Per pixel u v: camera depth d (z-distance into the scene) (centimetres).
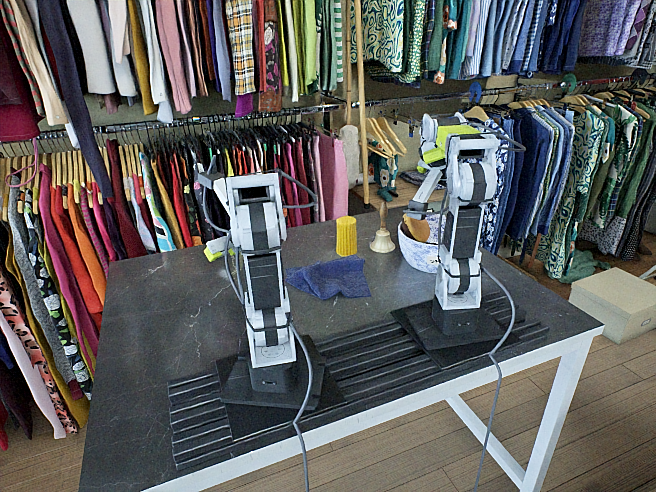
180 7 124.1
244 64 132.3
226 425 71.9
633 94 232.8
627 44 193.2
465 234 82.2
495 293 105.2
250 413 73.2
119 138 176.5
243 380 78.9
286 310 72.3
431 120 90.4
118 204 138.8
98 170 130.7
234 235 61.0
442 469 159.5
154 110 134.6
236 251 69.9
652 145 237.5
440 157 92.9
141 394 83.8
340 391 77.1
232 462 71.1
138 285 119.9
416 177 212.2
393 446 168.8
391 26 154.3
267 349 76.7
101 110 169.7
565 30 176.6
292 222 163.2
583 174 221.4
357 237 143.2
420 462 162.3
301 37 140.3
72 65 117.7
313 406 73.1
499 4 162.3
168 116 135.5
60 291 143.1
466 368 87.2
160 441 74.0
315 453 167.0
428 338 88.3
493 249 221.4
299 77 146.1
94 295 147.8
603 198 239.9
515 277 118.2
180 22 125.8
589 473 156.5
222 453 71.0
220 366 83.6
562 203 238.3
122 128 149.4
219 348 95.2
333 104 174.9
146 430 76.2
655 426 173.7
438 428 175.7
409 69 159.3
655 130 237.3
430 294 111.9
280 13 134.6
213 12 124.7
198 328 101.8
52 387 156.6
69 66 117.6
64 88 118.8
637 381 195.4
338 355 90.2
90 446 73.5
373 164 201.9
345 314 105.2
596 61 226.1
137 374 88.7
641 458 161.2
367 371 86.0
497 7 163.1
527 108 207.3
